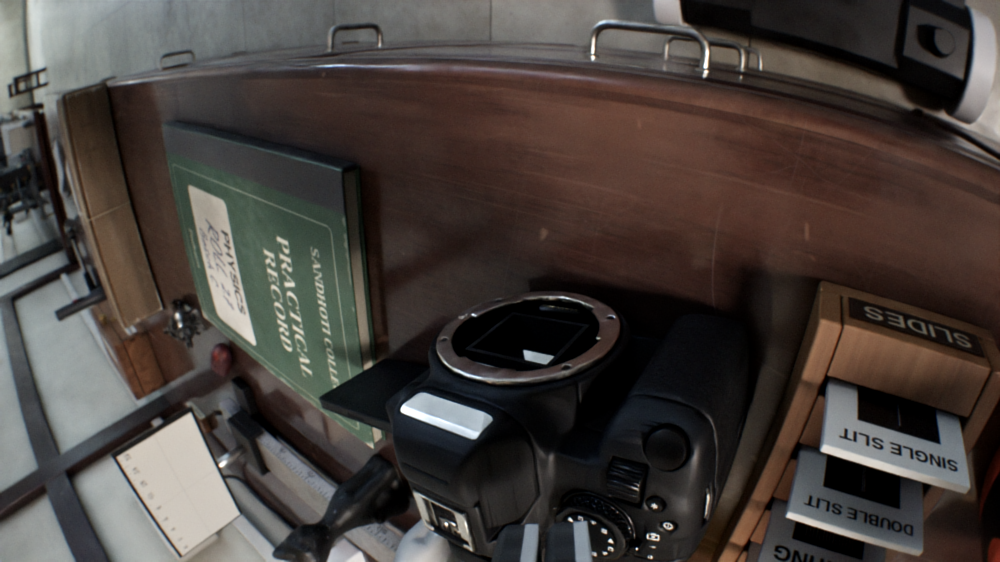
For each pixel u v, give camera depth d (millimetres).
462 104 202
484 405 140
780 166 138
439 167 223
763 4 597
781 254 148
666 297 181
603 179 178
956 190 103
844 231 132
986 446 113
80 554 600
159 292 629
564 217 195
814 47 585
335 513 332
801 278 147
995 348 97
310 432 450
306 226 285
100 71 3106
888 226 122
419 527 316
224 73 308
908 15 451
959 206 104
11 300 1336
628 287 190
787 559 129
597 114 169
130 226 574
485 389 146
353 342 304
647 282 184
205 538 478
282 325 360
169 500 429
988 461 113
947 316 116
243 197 323
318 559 303
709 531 211
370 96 231
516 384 145
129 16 2381
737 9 610
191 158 358
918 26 448
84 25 3153
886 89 656
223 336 503
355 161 256
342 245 270
